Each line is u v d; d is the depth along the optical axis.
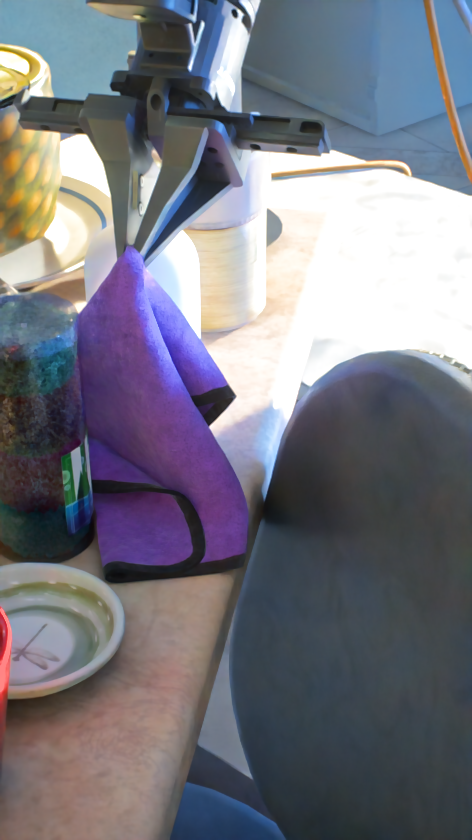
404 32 3.538
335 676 0.900
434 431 0.802
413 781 0.828
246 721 0.980
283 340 1.059
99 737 0.756
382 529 0.852
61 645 0.798
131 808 0.718
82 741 0.754
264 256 1.068
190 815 1.003
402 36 3.539
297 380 1.055
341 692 0.895
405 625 0.836
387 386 0.834
